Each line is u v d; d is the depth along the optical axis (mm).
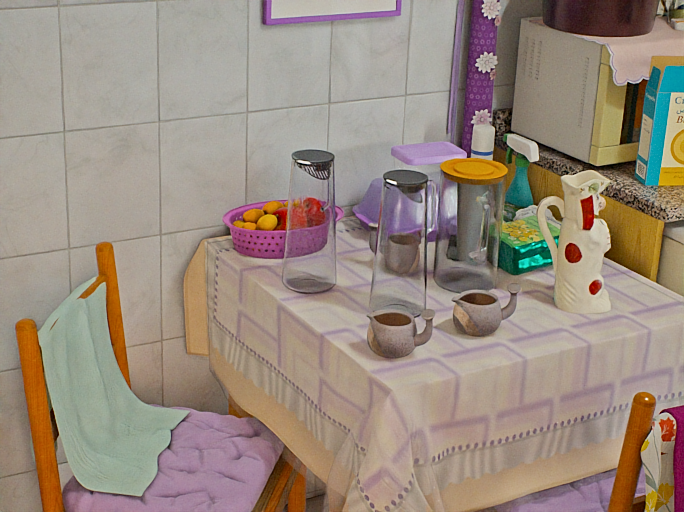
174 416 2498
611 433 2416
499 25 2952
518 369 2224
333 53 2753
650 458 1957
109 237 2632
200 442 2414
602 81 2712
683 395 2466
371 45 2794
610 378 2353
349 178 2886
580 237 2374
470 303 2351
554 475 2345
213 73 2624
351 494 2138
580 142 2805
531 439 2303
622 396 2391
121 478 2277
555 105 2861
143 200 2642
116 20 2479
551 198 2389
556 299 2442
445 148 2793
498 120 3018
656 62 2678
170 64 2569
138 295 2713
